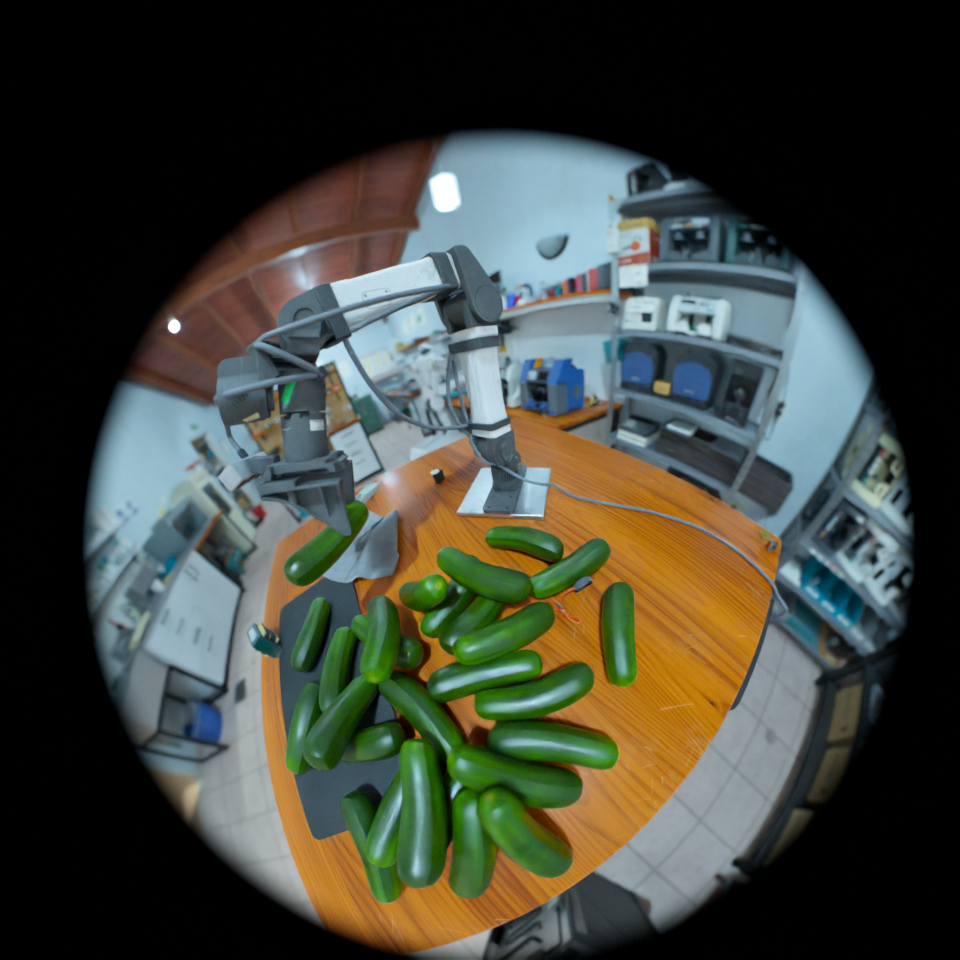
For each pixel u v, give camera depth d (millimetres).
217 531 1916
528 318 1472
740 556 320
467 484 605
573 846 127
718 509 409
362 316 163
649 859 361
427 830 111
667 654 254
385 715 253
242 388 113
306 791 168
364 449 2641
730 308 438
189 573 1079
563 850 111
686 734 181
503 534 400
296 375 146
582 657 280
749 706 652
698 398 767
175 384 1147
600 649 282
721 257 285
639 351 865
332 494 227
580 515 460
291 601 417
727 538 353
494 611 311
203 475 1649
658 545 377
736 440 871
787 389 486
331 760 146
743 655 215
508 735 196
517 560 408
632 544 389
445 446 826
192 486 1443
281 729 232
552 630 314
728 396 635
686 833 387
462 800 141
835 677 396
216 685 944
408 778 146
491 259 1230
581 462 602
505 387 1457
